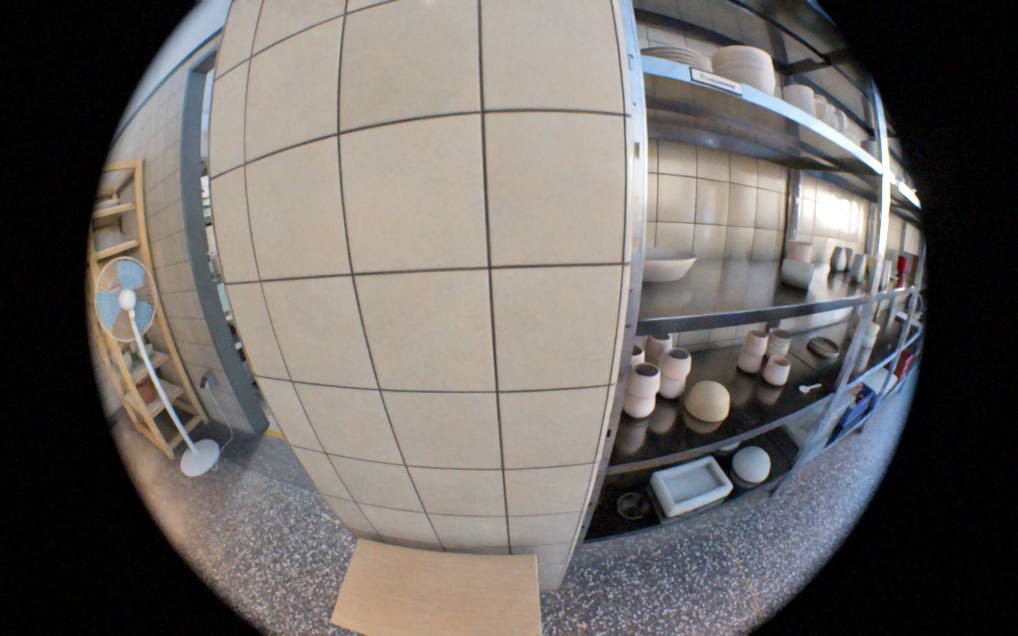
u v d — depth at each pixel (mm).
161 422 949
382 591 332
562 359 319
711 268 718
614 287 292
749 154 719
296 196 260
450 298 296
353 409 347
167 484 576
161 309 900
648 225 824
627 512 736
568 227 273
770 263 778
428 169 256
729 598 389
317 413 354
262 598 365
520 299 296
